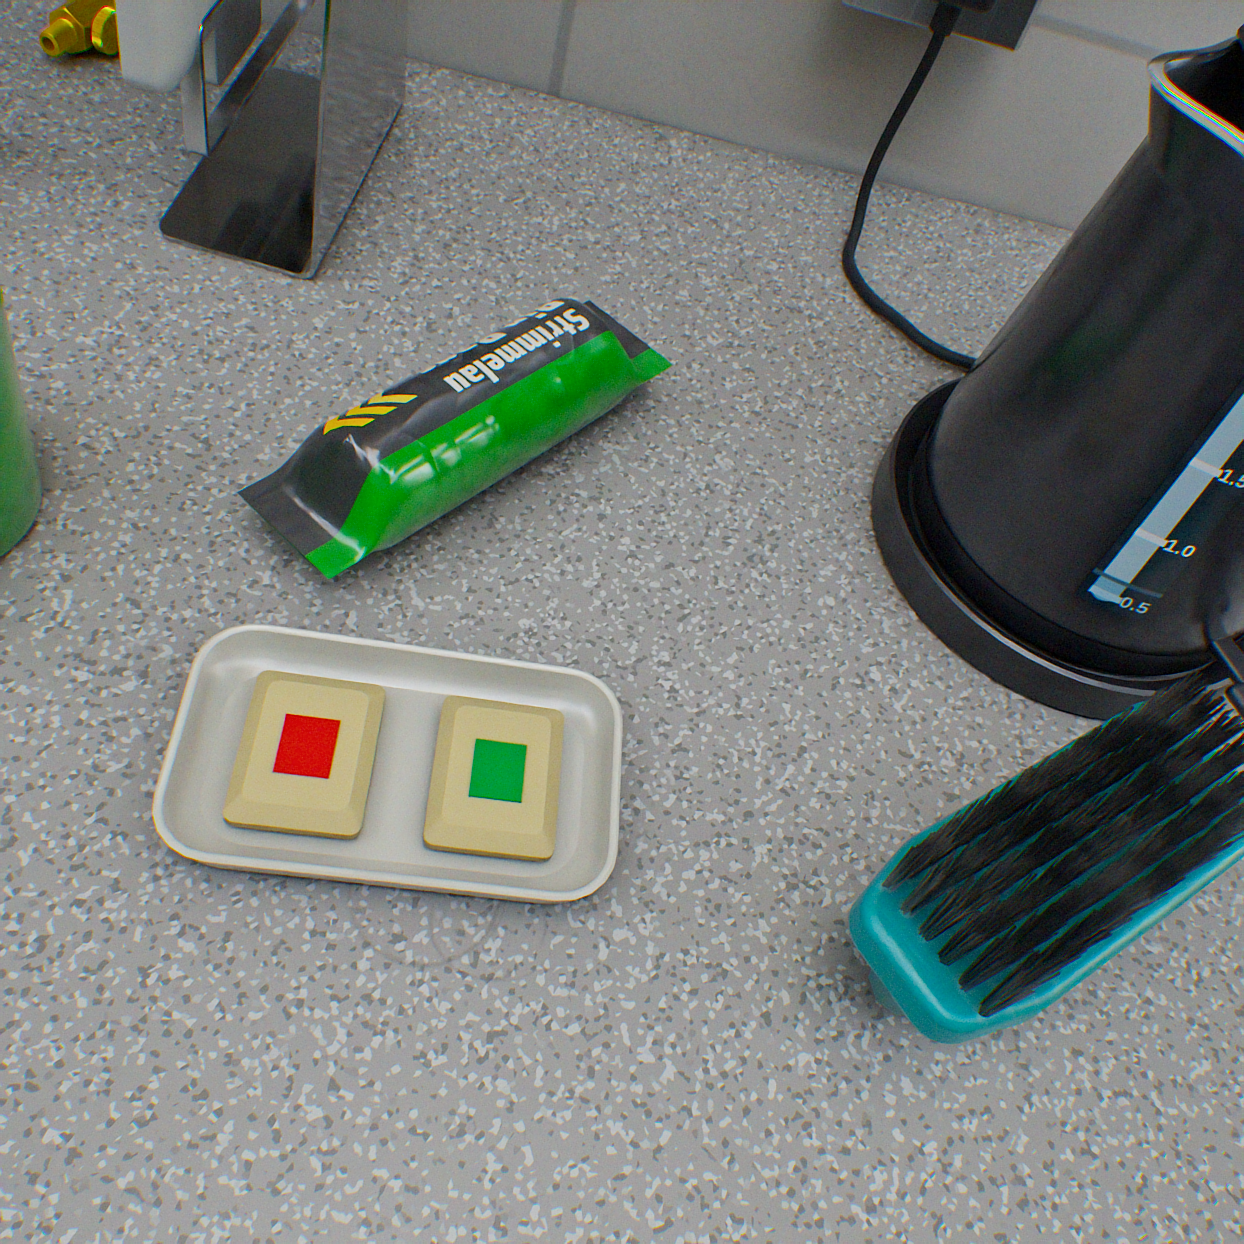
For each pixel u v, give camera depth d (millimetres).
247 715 416
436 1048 378
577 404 500
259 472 491
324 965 385
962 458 493
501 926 404
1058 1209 388
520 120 661
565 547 501
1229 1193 401
